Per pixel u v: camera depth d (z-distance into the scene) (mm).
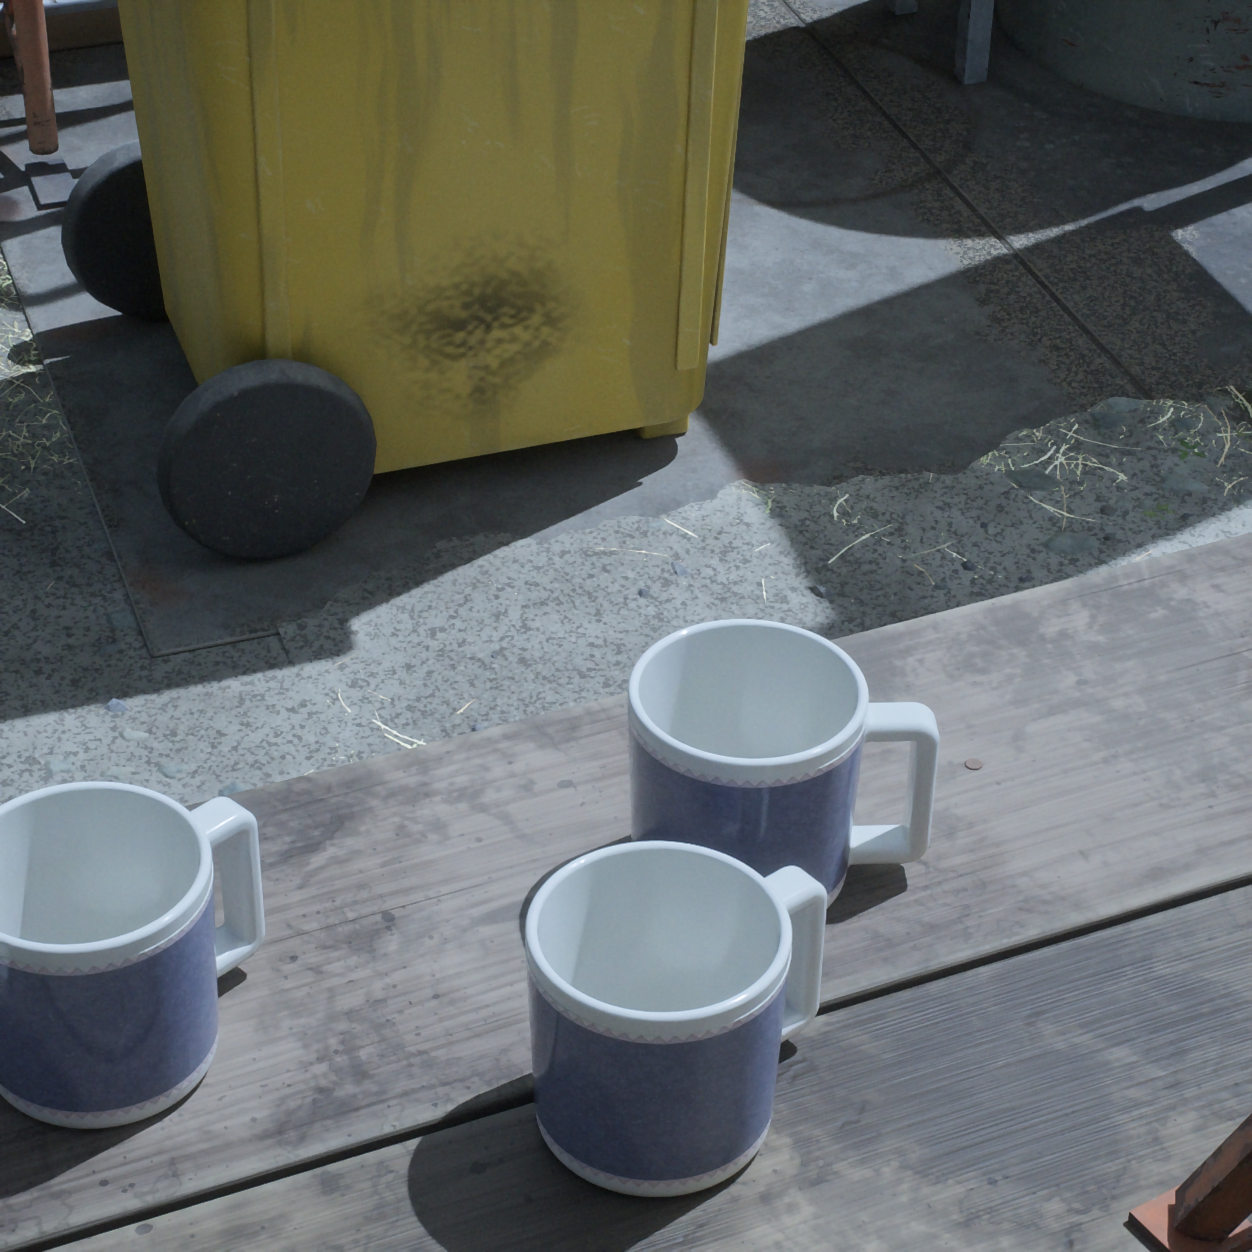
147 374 2893
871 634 1198
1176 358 2948
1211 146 3323
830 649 1048
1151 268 3095
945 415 2855
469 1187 952
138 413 2835
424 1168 958
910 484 2754
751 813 1008
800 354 2943
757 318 2999
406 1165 959
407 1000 1022
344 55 2399
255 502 2587
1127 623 1207
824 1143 970
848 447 2806
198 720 2460
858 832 1072
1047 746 1141
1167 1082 995
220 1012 1015
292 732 2449
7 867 979
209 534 2590
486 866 1079
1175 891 1074
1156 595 1223
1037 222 3172
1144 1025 1017
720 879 958
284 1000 1021
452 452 2684
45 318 2977
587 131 2522
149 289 2939
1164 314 3018
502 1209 945
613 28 2468
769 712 1078
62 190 3180
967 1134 974
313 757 2423
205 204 2484
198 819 985
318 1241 932
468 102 2465
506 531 2683
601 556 2652
